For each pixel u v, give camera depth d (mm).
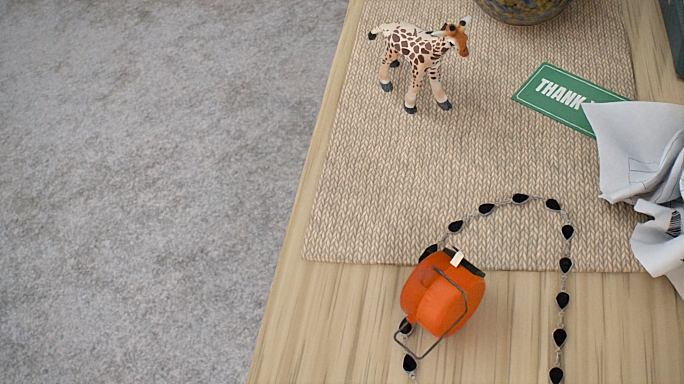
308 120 1601
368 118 542
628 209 446
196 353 1206
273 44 1820
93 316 1287
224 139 1595
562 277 417
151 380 1174
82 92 1795
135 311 1286
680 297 396
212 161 1550
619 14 588
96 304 1307
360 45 607
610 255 423
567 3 566
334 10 1888
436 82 526
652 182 422
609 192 435
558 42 573
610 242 430
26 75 1889
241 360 1186
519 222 453
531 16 561
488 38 589
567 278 421
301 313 430
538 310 408
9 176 1602
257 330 1227
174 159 1570
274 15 1911
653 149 472
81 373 1195
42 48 1973
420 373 390
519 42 580
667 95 517
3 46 2016
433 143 514
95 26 2010
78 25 2029
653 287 405
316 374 398
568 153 488
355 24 634
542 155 490
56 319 1289
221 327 1240
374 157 512
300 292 442
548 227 446
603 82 533
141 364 1200
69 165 1602
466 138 513
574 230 441
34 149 1660
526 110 524
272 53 1794
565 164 481
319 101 1641
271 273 1314
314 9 1904
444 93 534
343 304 431
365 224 470
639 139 472
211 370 1178
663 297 399
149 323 1263
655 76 533
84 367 1204
